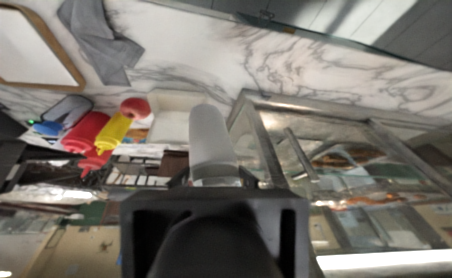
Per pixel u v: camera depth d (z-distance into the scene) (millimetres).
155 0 749
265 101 382
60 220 4794
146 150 729
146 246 95
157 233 94
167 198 81
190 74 376
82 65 352
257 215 94
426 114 521
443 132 474
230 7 852
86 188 1587
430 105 483
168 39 306
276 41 312
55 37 301
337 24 929
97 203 5847
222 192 91
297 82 400
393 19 910
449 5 856
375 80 398
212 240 60
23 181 181
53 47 291
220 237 62
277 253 95
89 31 269
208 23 283
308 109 408
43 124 343
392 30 961
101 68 346
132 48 314
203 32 296
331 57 343
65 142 404
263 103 387
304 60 348
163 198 81
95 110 483
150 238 94
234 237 64
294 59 346
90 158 448
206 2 832
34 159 175
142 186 1583
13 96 429
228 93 430
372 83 406
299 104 403
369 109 471
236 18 709
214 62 350
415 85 414
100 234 5199
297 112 408
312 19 905
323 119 415
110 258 4820
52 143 589
